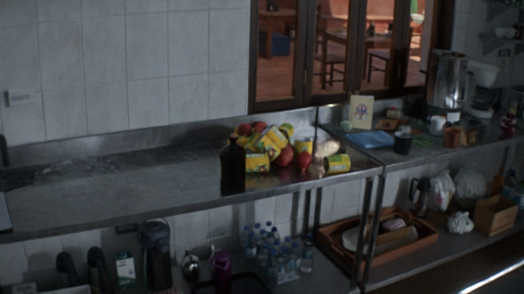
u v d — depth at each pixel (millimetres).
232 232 2848
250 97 2612
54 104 2174
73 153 2255
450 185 3240
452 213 3297
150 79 2337
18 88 2073
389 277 2656
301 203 2990
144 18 2220
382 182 2368
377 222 2450
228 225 2819
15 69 2038
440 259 2808
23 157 2151
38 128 2177
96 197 1935
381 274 2684
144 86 2336
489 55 3293
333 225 3041
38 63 2079
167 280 2497
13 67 2031
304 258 2664
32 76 2084
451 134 2481
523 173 3766
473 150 2565
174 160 2293
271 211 2914
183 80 2410
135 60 2272
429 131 2752
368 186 2341
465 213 3057
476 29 3148
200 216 2719
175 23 2292
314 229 3005
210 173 2177
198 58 2403
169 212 1897
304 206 2916
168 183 2075
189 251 2769
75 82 2184
